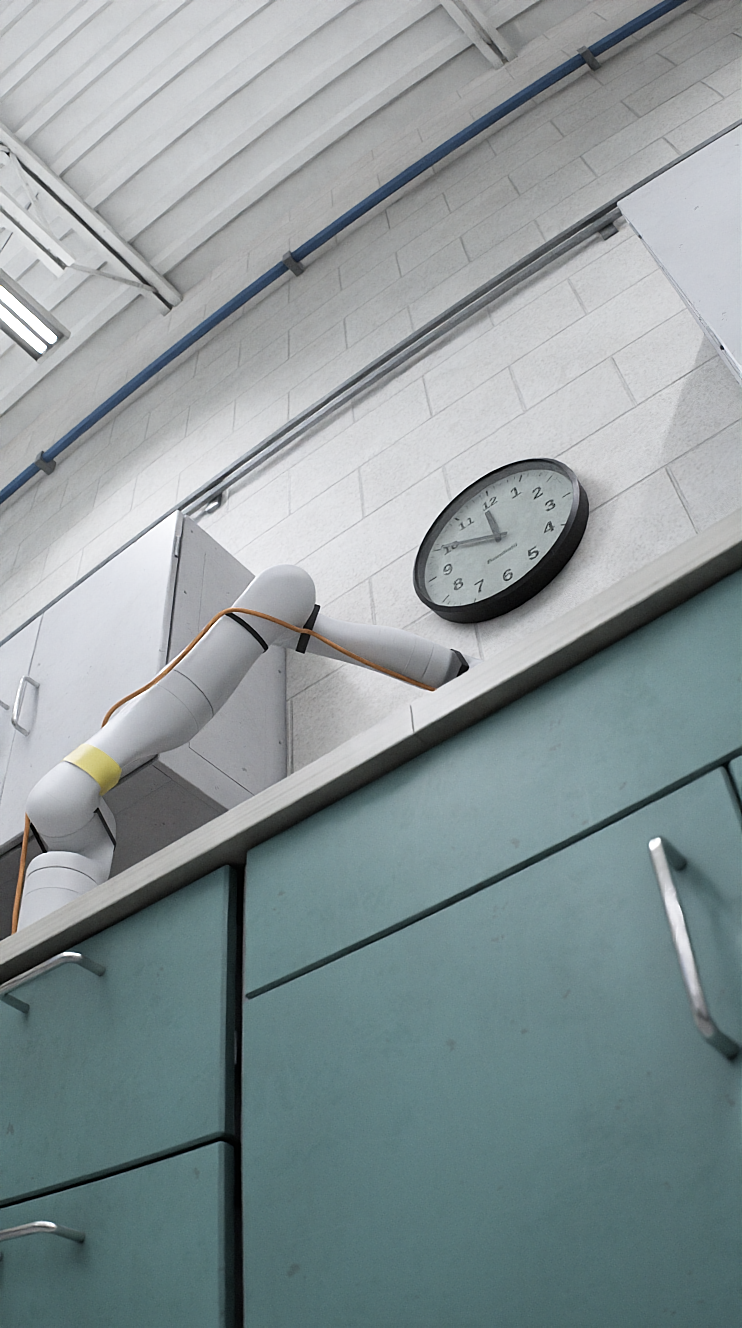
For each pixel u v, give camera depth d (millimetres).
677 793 684
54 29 3591
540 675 828
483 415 2306
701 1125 538
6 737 2080
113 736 1395
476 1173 607
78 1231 770
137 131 3935
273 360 3271
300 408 2925
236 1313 680
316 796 903
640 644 785
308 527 2499
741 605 742
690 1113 546
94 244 4152
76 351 4557
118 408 4002
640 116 2741
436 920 752
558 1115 598
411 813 835
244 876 948
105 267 4312
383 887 807
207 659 1468
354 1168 663
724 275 1465
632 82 2924
